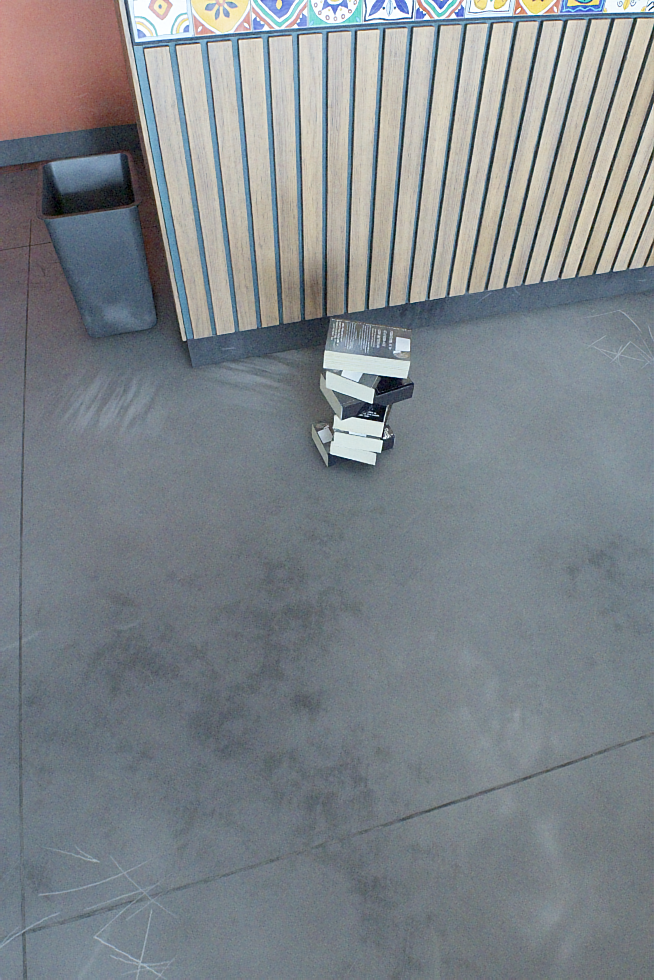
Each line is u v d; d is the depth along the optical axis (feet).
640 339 6.089
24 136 8.326
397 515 4.691
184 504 4.741
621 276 6.381
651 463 5.046
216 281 5.131
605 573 4.380
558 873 3.202
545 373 5.741
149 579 4.323
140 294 5.793
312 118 4.393
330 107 4.371
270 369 5.738
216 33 3.855
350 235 5.169
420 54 4.266
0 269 6.810
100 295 5.683
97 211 5.072
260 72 4.081
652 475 4.964
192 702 3.779
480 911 3.095
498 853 3.266
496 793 3.459
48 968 2.914
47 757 3.556
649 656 3.982
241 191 4.641
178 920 3.060
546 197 5.419
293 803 3.422
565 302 6.435
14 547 4.478
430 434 5.229
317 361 5.815
